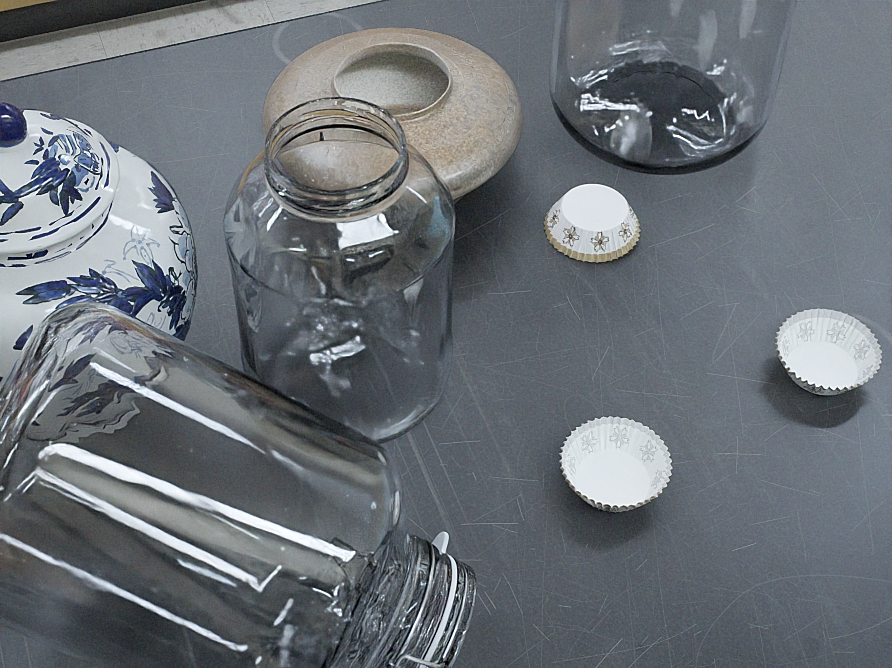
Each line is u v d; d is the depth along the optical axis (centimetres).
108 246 91.7
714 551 98.4
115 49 269.3
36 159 88.6
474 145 112.6
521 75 128.5
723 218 117.9
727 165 121.7
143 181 96.0
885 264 115.0
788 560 98.1
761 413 105.7
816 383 107.5
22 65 266.2
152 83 127.2
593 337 110.0
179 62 129.0
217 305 111.5
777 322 111.1
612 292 112.8
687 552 98.4
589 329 110.5
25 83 127.0
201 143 122.6
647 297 112.5
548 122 124.8
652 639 94.3
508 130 114.6
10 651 93.2
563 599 96.0
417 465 102.5
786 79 128.6
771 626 95.0
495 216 117.7
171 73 128.1
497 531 99.2
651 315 111.4
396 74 124.3
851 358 109.0
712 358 108.9
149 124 124.0
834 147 123.3
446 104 114.1
